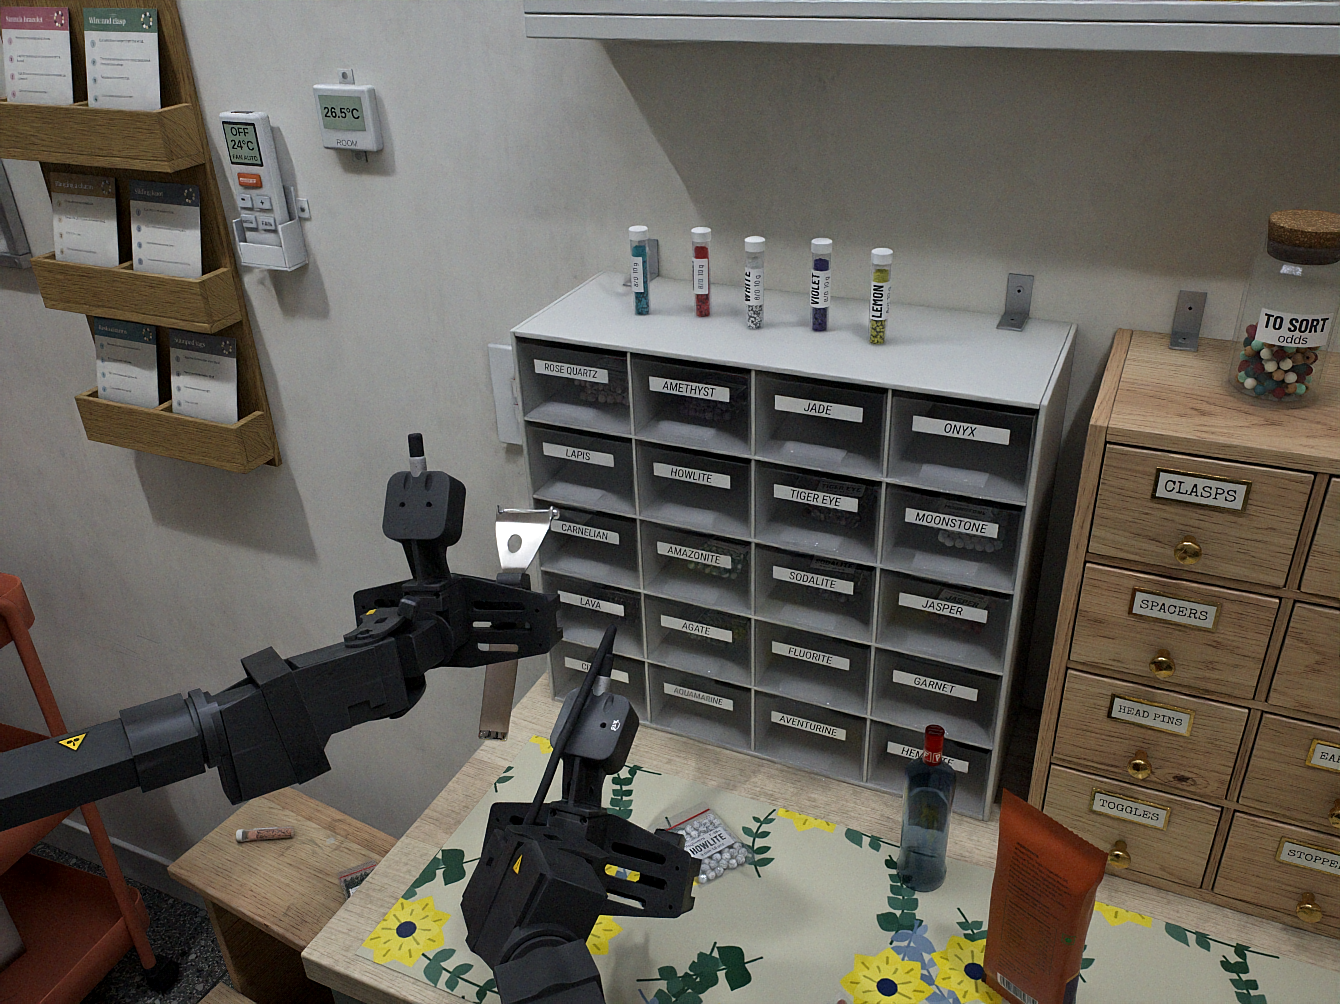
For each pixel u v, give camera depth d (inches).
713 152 38.78
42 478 65.20
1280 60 30.71
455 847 38.41
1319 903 33.56
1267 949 33.76
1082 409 37.51
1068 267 35.58
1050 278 35.97
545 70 40.00
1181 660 31.79
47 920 74.74
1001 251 36.23
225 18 44.78
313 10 42.89
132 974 76.57
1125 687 32.94
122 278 50.77
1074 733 34.42
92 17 46.78
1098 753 34.39
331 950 34.95
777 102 37.05
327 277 48.84
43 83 48.70
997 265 36.49
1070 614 32.63
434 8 40.71
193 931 79.54
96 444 61.48
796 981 33.32
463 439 49.89
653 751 42.31
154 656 69.03
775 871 36.99
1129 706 33.09
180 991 75.25
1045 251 35.65
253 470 56.92
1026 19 29.15
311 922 55.45
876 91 35.56
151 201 50.08
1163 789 34.10
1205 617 30.81
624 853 29.71
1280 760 31.93
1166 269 34.39
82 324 57.26
